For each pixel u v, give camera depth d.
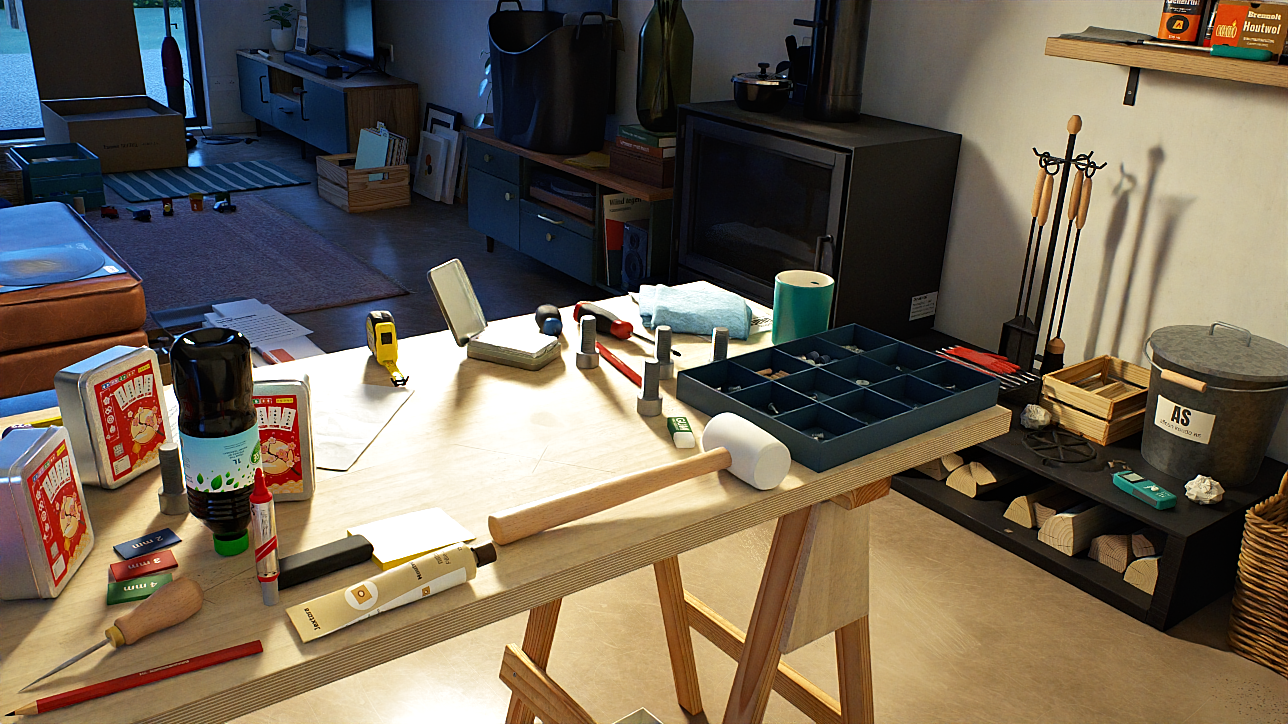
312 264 4.328
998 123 2.950
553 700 1.623
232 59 6.575
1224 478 2.381
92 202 4.991
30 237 2.985
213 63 6.518
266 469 1.058
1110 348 2.813
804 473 1.178
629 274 3.762
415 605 0.927
